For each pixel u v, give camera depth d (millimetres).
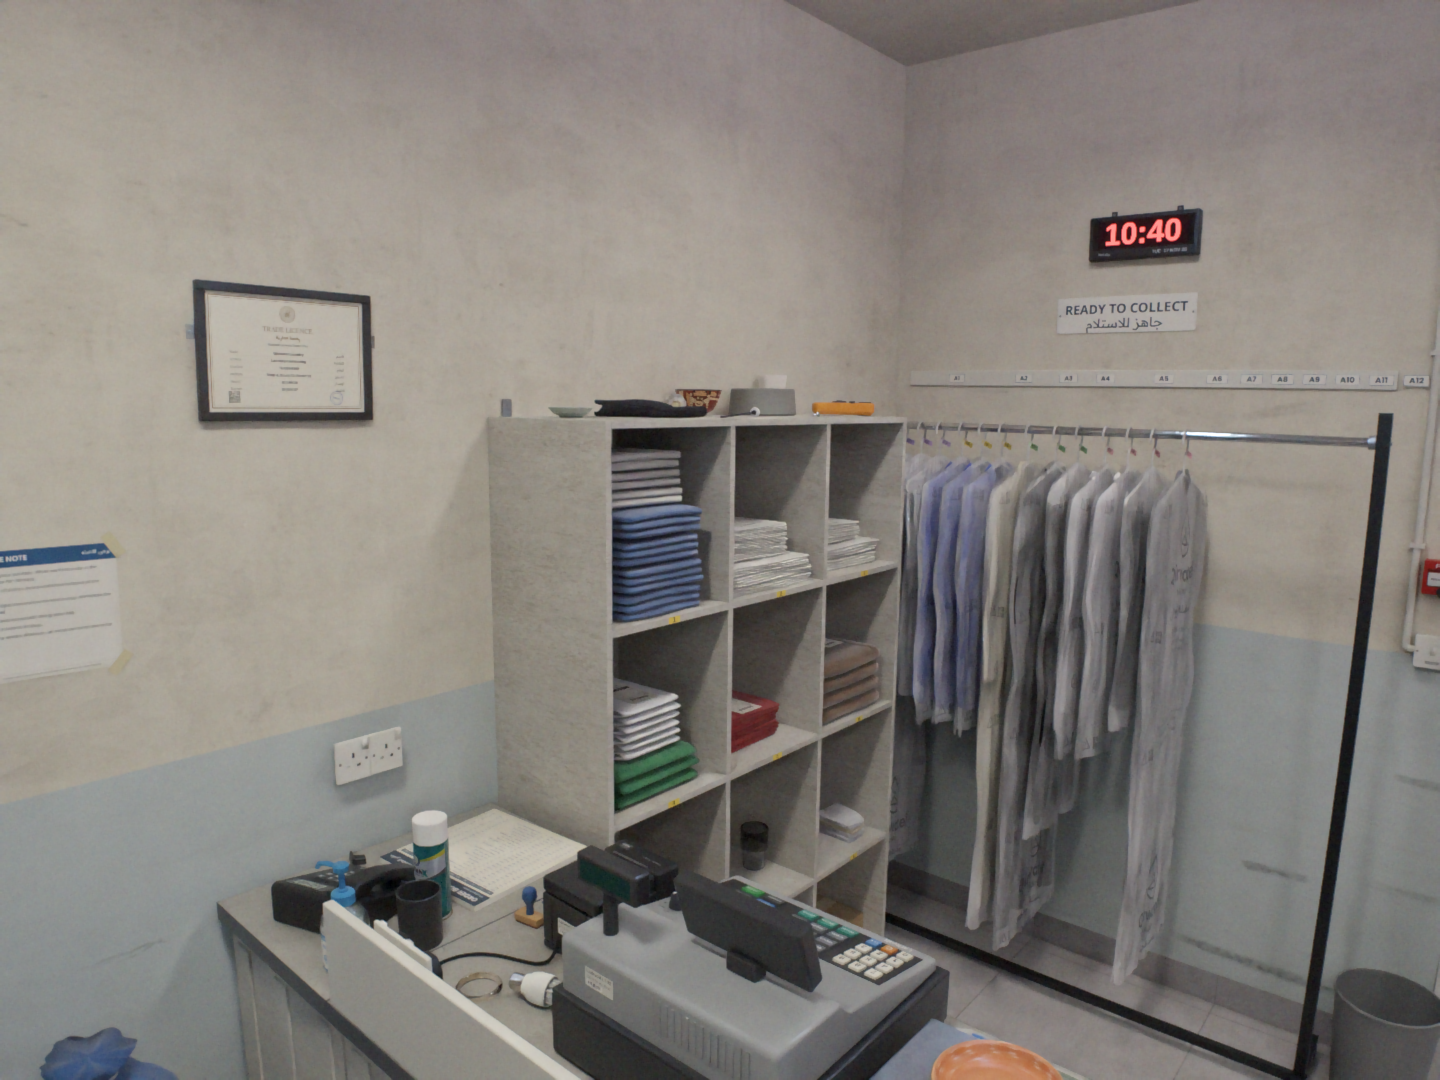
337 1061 1474
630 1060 1206
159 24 1492
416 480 1956
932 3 2680
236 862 1743
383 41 1790
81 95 1421
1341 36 2380
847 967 1282
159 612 1598
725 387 2668
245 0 1589
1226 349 2657
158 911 1641
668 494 2098
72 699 1506
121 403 1519
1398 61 2305
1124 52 2743
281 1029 1601
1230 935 2807
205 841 1695
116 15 1442
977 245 3117
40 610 1458
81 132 1428
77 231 1441
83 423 1479
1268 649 2666
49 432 1444
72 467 1474
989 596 2651
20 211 1379
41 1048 1510
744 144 2620
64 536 1475
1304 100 2455
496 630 2134
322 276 1755
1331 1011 2637
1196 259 2682
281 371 1709
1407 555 2417
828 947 1338
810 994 1163
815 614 2488
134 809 1596
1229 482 2690
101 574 1521
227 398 1641
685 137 2442
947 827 3425
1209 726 2794
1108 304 2856
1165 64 2673
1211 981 2857
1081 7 2672
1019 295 3042
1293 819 2663
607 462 1840
